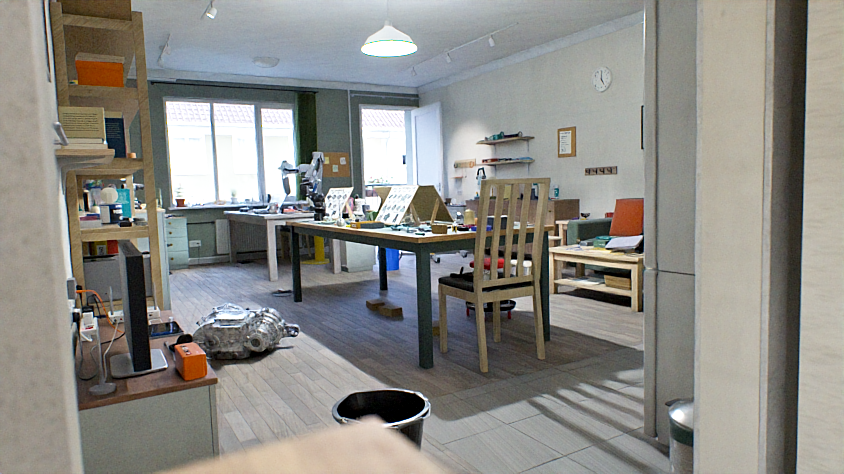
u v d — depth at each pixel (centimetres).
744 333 107.5
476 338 366.0
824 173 91.2
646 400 208.6
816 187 92.3
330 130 901.1
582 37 647.6
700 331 115.4
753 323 105.8
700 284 114.7
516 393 267.8
